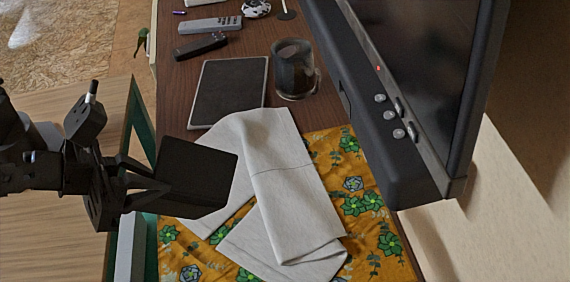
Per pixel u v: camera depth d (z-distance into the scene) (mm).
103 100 1076
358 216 836
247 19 1326
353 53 615
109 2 2657
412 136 369
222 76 1135
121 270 1133
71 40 2398
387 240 797
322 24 673
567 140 326
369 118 530
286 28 1278
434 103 319
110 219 517
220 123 1013
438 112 316
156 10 1414
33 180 497
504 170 431
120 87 1105
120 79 1128
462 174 316
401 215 812
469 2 241
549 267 377
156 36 1310
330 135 982
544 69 338
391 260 769
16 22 2627
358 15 460
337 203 860
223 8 1382
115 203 525
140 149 1782
